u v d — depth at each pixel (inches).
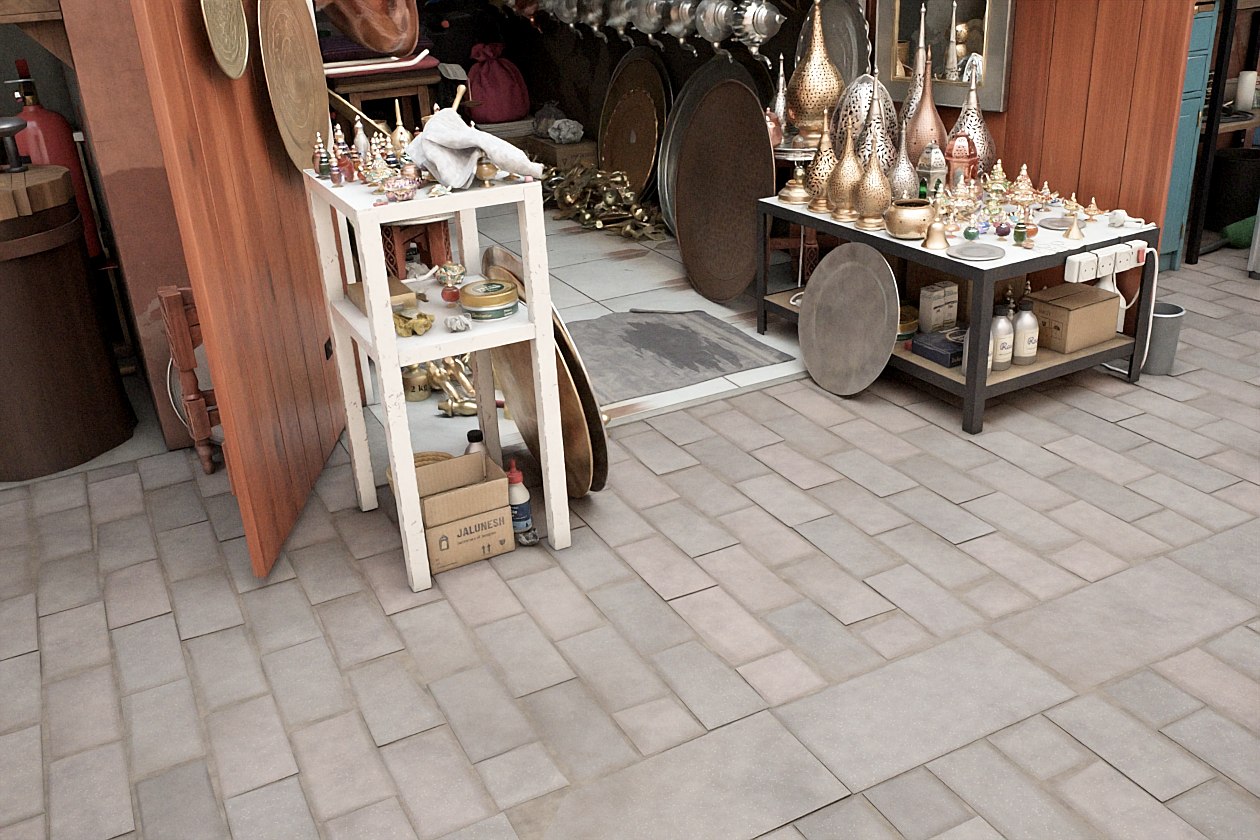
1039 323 100.14
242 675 68.57
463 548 78.32
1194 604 70.23
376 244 66.55
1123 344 99.94
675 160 156.93
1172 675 64.13
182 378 90.75
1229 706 61.43
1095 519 80.36
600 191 166.16
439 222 110.48
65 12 84.49
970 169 106.43
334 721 64.14
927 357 99.21
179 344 89.35
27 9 85.00
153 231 92.51
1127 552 76.26
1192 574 73.31
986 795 56.20
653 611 72.64
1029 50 107.63
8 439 93.97
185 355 89.91
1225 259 134.33
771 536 80.54
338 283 79.88
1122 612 69.90
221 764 61.28
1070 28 103.70
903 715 62.05
